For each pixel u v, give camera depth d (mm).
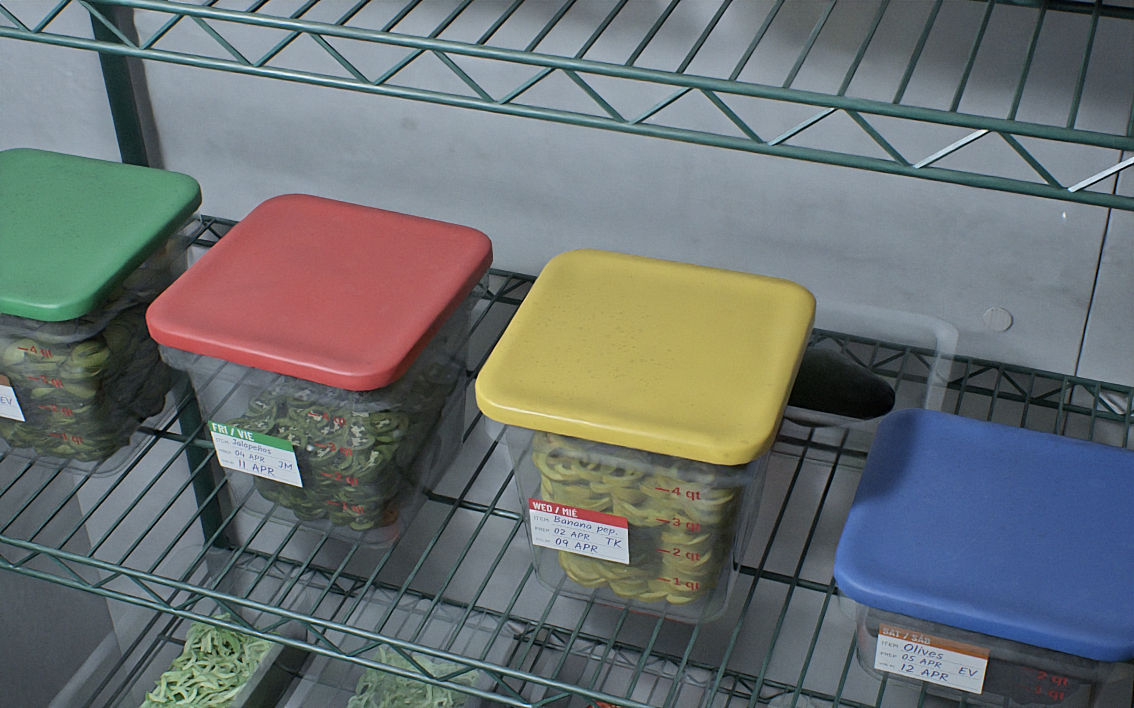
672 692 1034
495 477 1636
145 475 1837
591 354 1021
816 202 1314
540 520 1052
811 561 1550
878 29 1207
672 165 1342
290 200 1183
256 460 1123
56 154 1249
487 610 1729
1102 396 1326
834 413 1215
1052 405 1321
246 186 1523
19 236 1153
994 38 1179
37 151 1253
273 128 1470
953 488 1038
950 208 1274
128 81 1461
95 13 851
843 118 1260
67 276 1108
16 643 1847
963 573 974
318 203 1179
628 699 1031
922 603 953
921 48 767
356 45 1383
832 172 1292
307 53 1407
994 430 1083
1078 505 1022
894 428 1087
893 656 1009
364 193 1477
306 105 1441
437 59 1362
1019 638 941
